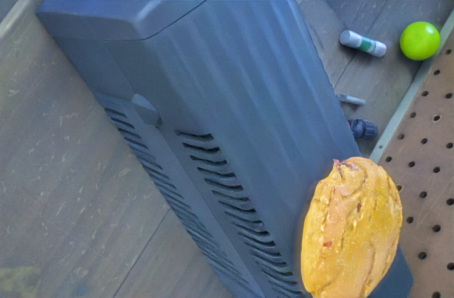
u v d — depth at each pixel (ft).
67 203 1.249
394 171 1.652
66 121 1.215
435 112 1.674
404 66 1.866
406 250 1.481
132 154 1.324
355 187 1.022
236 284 1.416
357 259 1.045
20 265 1.211
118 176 1.312
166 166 1.162
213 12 0.833
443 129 1.621
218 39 0.848
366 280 1.084
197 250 1.488
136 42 0.832
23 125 1.163
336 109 1.045
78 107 1.226
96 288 1.330
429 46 1.742
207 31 0.835
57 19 1.038
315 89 0.994
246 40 0.876
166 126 0.978
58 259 1.260
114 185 1.310
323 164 1.029
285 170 0.978
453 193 1.484
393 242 1.136
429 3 1.886
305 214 1.028
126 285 1.377
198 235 1.371
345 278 1.033
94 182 1.279
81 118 1.234
